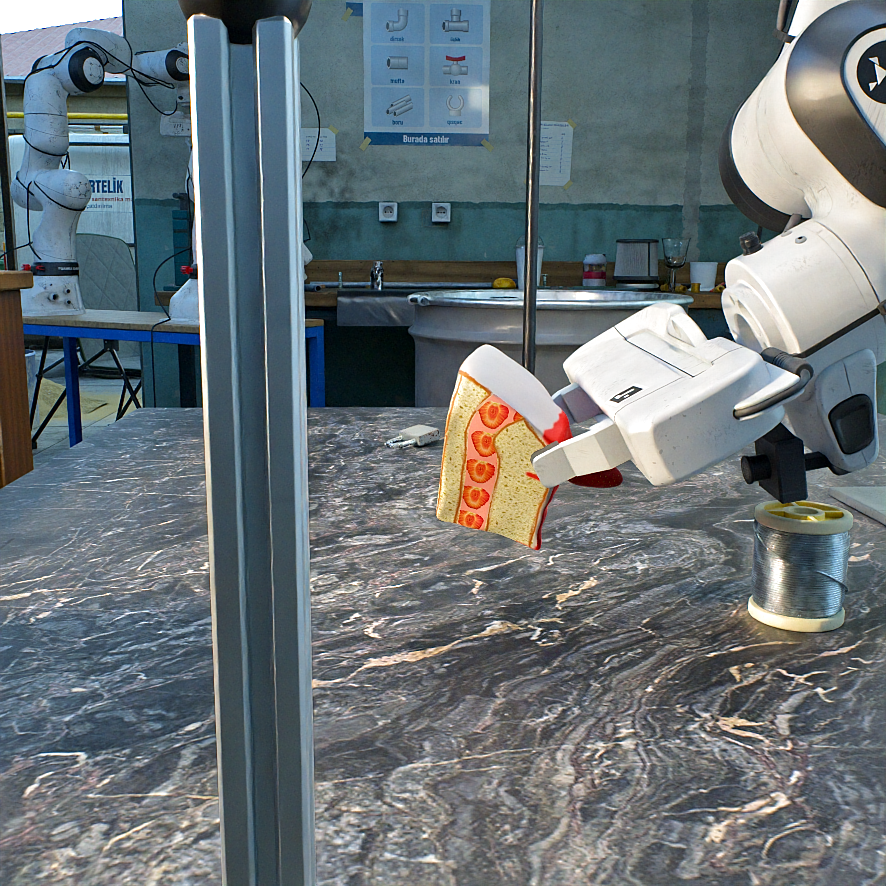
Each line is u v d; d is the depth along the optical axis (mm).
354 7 3183
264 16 189
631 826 370
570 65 3248
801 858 351
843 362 502
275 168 194
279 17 190
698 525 792
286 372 202
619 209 3344
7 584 638
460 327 1984
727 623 578
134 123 3221
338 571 669
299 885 224
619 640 551
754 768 413
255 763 223
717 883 336
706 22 3242
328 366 3401
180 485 918
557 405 589
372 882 336
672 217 3358
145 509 830
